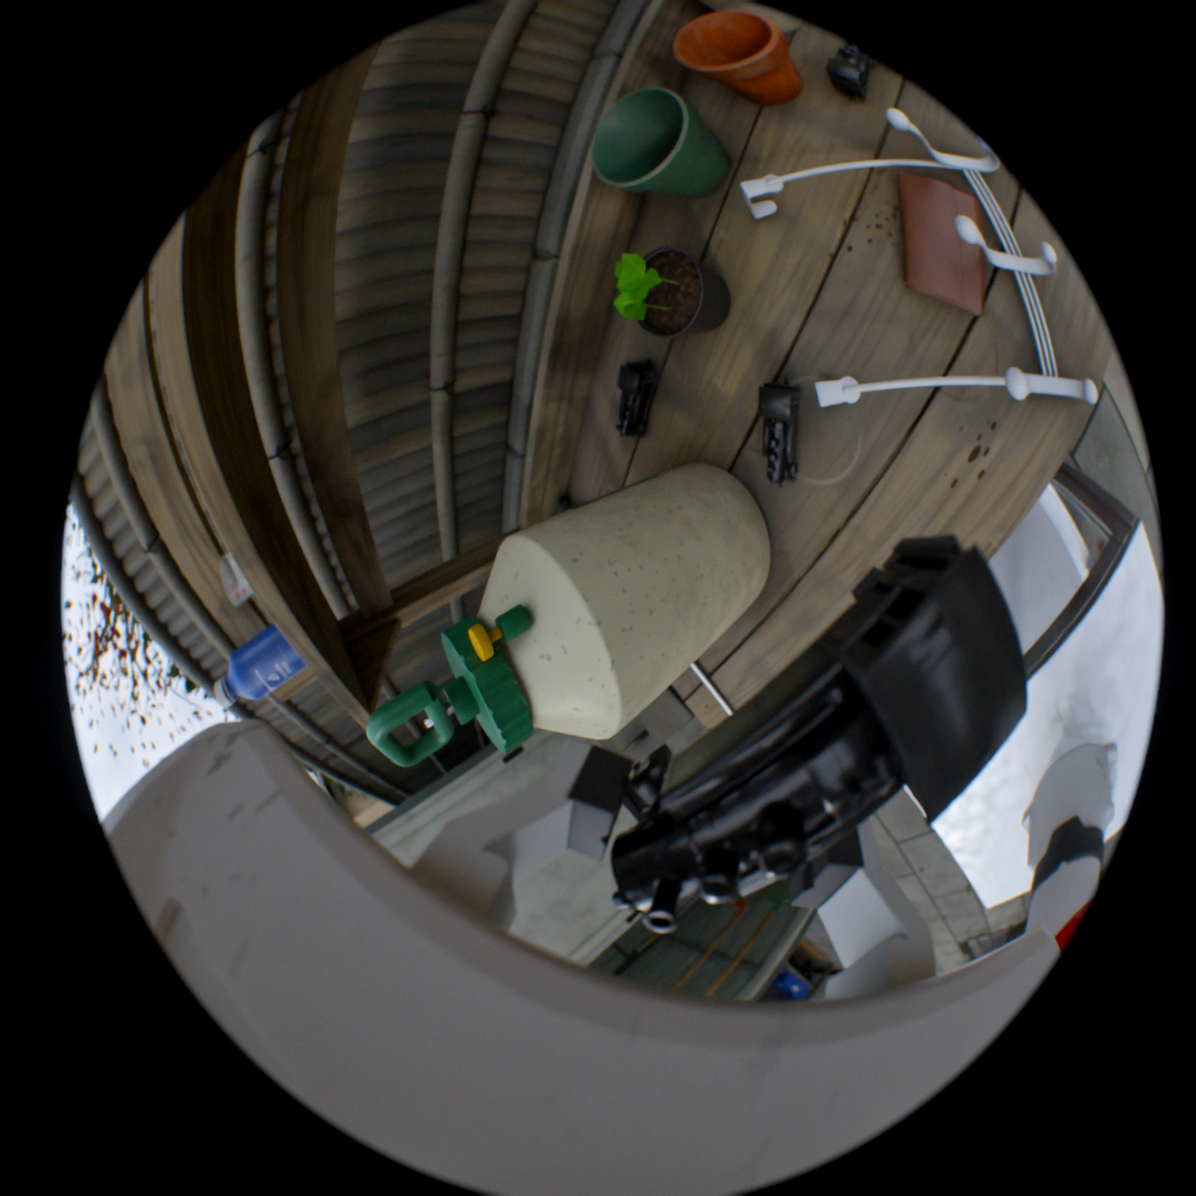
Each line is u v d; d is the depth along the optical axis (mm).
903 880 1130
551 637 244
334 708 856
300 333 167
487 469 753
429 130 161
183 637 307
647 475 487
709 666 542
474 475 736
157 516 115
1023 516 147
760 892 1827
